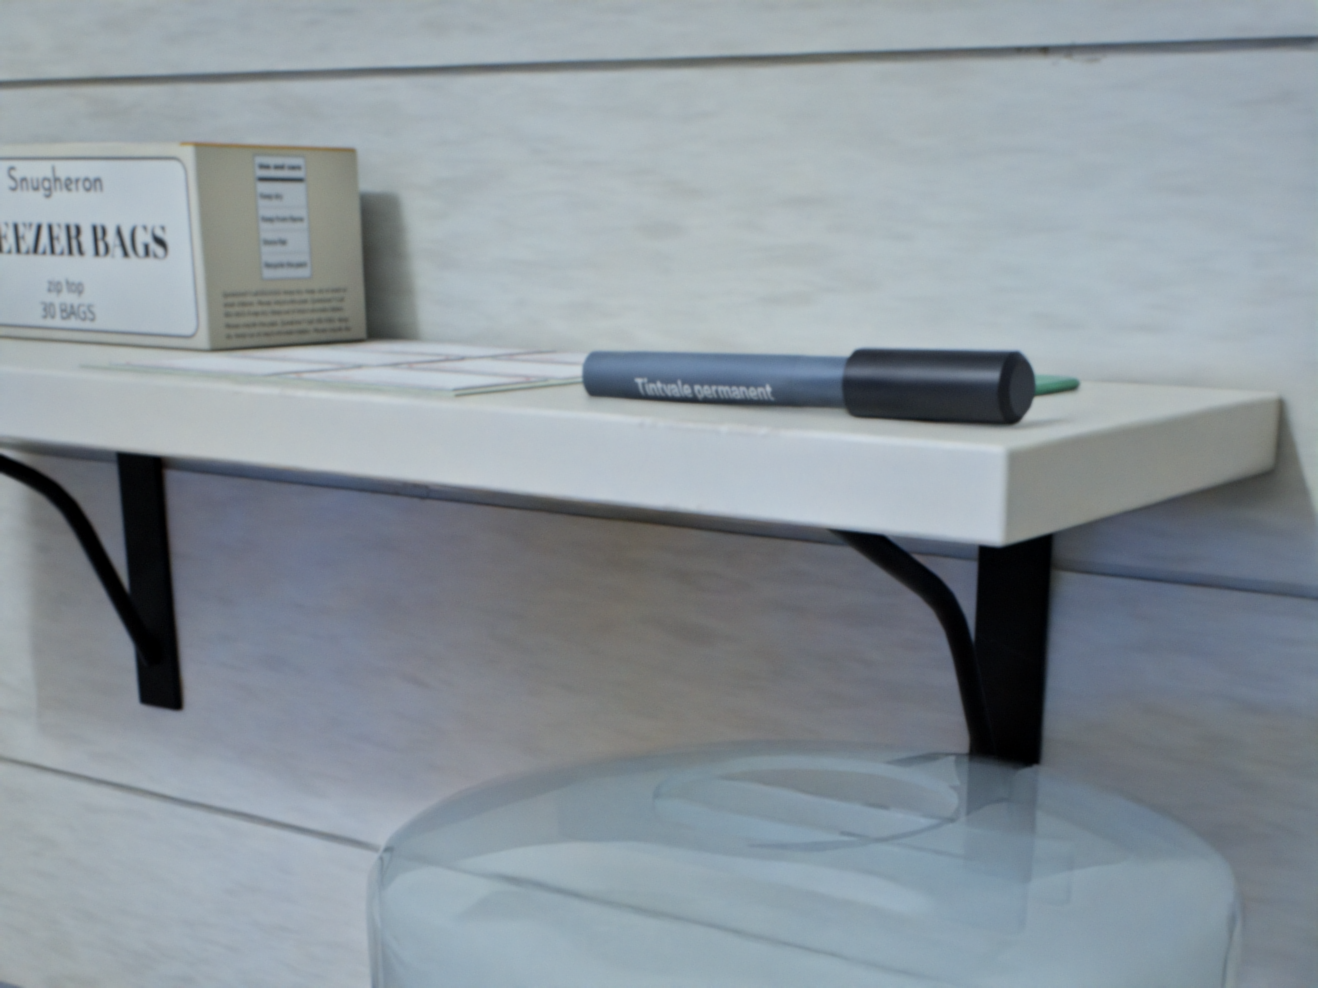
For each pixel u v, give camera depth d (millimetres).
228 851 873
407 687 788
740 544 684
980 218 605
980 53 595
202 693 855
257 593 820
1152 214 576
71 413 598
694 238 661
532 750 761
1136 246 581
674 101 651
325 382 557
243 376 573
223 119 760
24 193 696
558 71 677
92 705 897
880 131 615
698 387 511
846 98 618
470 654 765
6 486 888
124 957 934
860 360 482
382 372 584
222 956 895
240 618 829
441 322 729
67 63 797
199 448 572
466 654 766
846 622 669
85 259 688
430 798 798
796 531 675
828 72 619
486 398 526
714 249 658
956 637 602
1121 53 572
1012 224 600
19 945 978
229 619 833
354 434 539
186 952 908
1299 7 539
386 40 708
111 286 685
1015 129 591
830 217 632
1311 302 558
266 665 828
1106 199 582
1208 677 605
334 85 726
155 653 856
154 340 681
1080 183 585
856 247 630
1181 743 615
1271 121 551
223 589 830
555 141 681
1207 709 608
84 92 796
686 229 662
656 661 717
